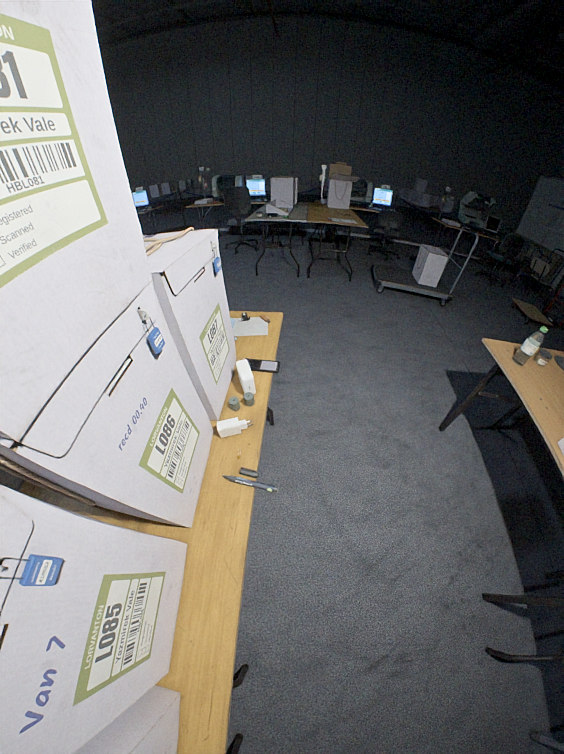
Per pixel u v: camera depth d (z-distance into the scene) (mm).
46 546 118
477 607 713
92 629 134
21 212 90
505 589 746
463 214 3674
